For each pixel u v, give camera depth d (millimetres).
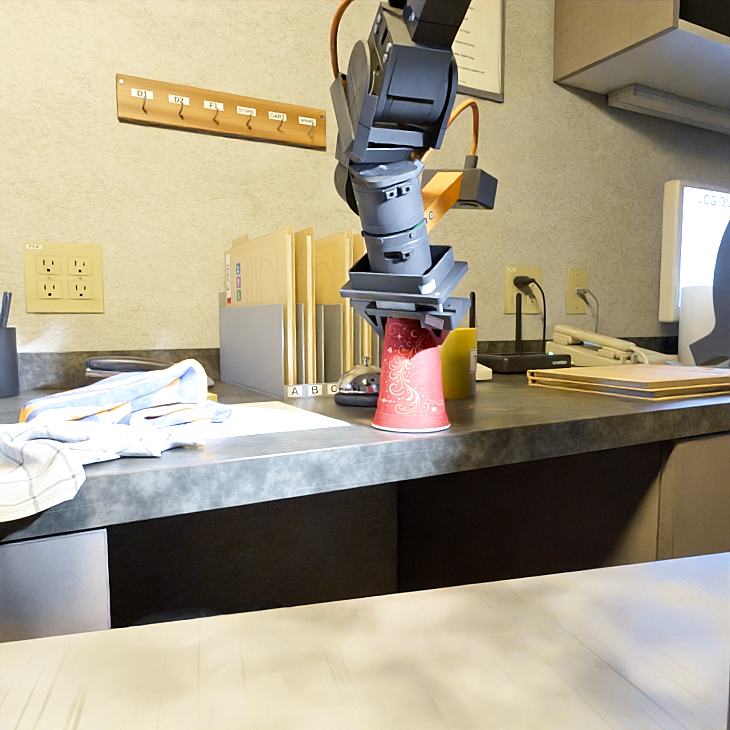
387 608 293
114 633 271
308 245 844
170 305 1070
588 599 301
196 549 1127
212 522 1138
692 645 258
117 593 1066
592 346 1380
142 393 598
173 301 1072
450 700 222
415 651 255
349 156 495
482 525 1078
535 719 211
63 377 980
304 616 285
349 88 488
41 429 447
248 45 1100
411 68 444
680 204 1388
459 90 1316
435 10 417
